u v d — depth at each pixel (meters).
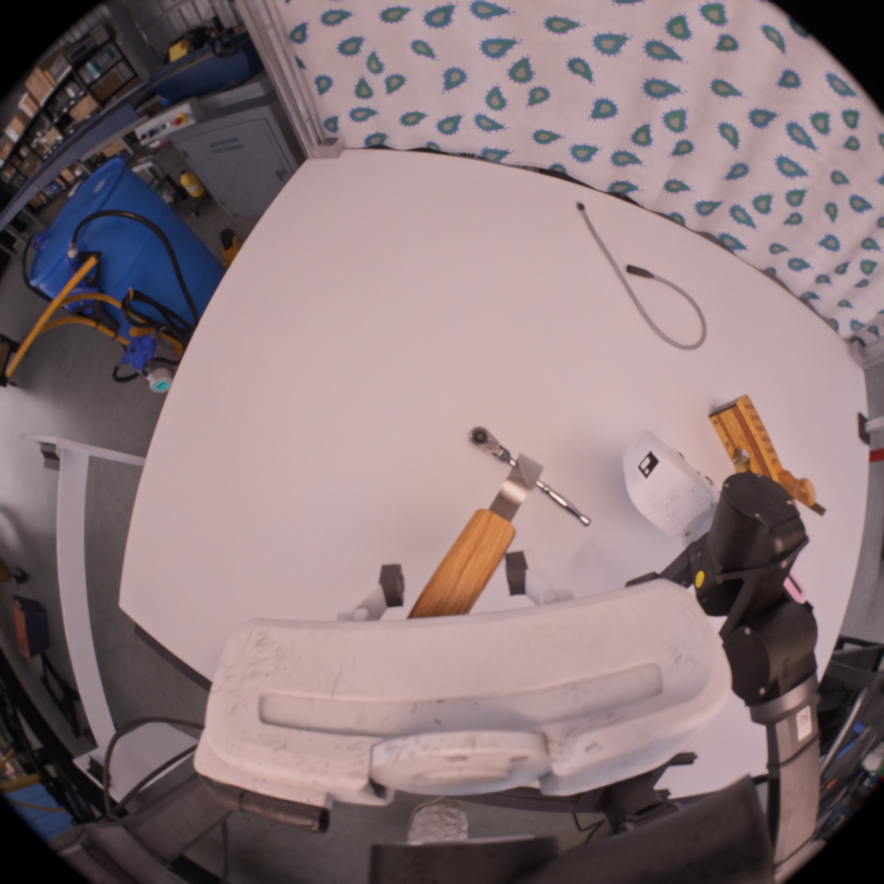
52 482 1.406
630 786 0.303
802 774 0.057
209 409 0.504
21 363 1.684
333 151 0.562
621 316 0.478
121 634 1.217
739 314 0.464
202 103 0.691
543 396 0.467
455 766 0.080
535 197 0.526
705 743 0.346
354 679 0.113
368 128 0.535
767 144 0.234
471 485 0.455
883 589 0.851
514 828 0.945
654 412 0.451
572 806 0.354
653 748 0.069
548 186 0.530
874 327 0.335
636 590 0.130
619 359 0.467
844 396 0.417
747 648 0.146
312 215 0.554
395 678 0.112
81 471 0.925
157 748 0.890
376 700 0.106
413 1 0.224
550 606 0.134
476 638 0.125
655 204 0.492
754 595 0.160
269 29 0.241
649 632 0.110
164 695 1.151
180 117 0.694
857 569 0.945
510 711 0.097
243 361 0.512
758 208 0.358
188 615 0.452
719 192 0.384
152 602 0.459
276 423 0.489
